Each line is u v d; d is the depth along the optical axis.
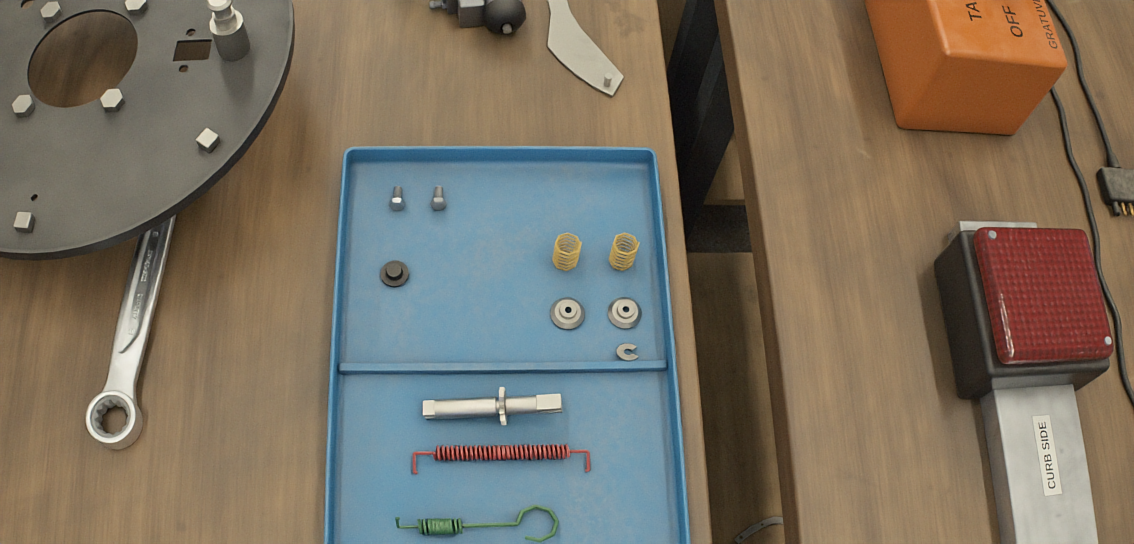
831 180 0.753
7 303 0.659
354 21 0.785
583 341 0.679
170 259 0.684
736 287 1.422
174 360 0.653
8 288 0.664
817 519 0.639
